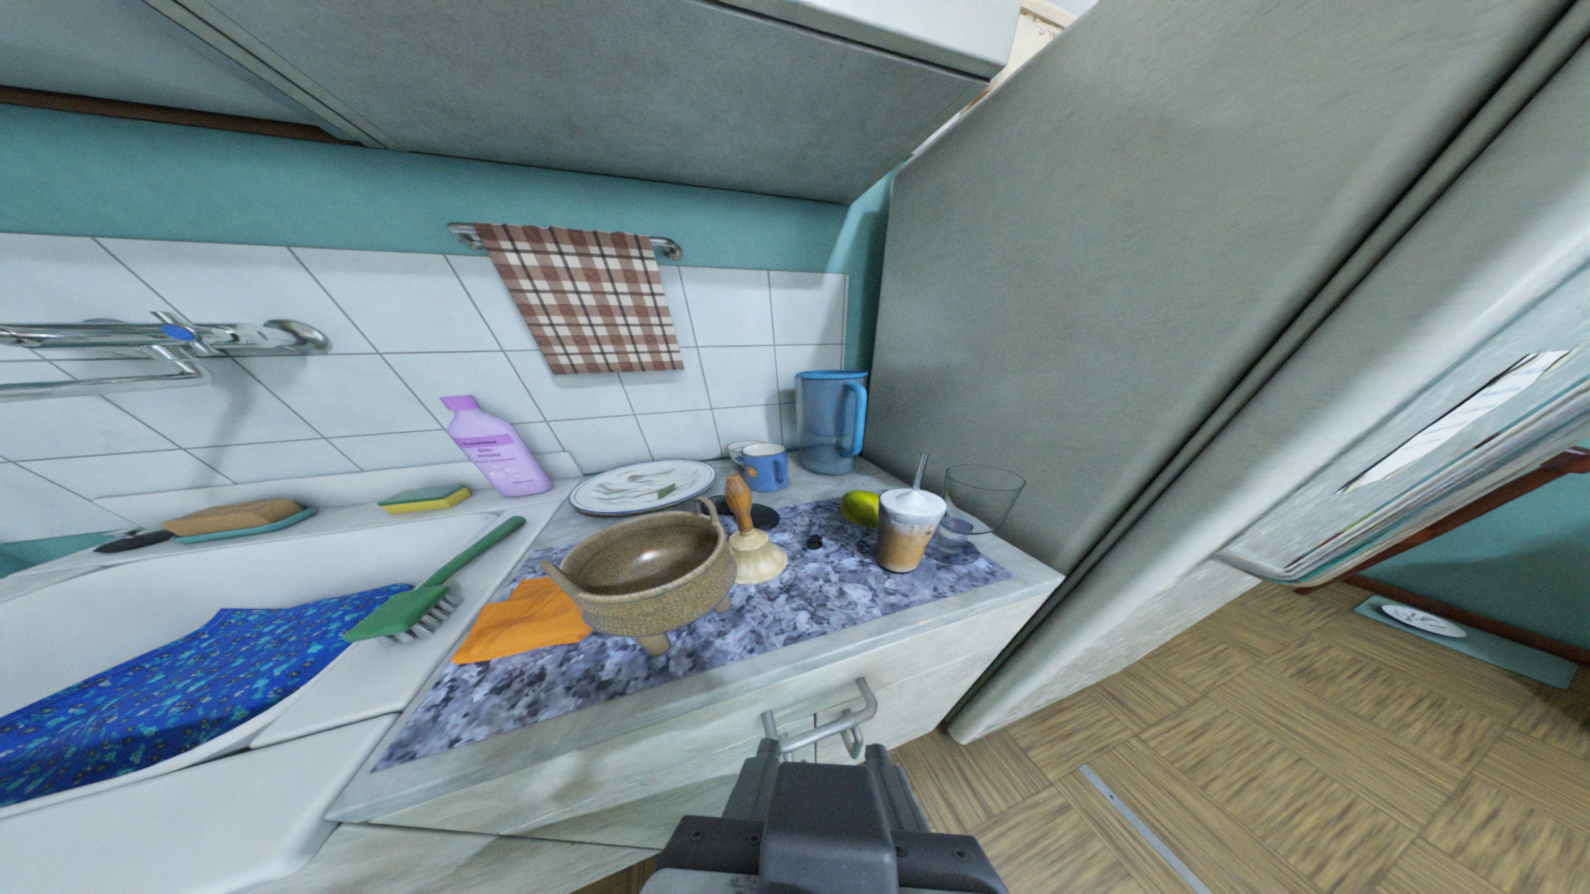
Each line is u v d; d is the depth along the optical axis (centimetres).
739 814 11.0
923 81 27.5
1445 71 14.0
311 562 45.2
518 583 33.7
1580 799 63.9
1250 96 18.4
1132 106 22.6
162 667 35.1
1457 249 14.6
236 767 18.9
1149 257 23.7
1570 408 14.7
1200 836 60.4
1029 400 34.9
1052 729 77.7
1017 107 29.1
